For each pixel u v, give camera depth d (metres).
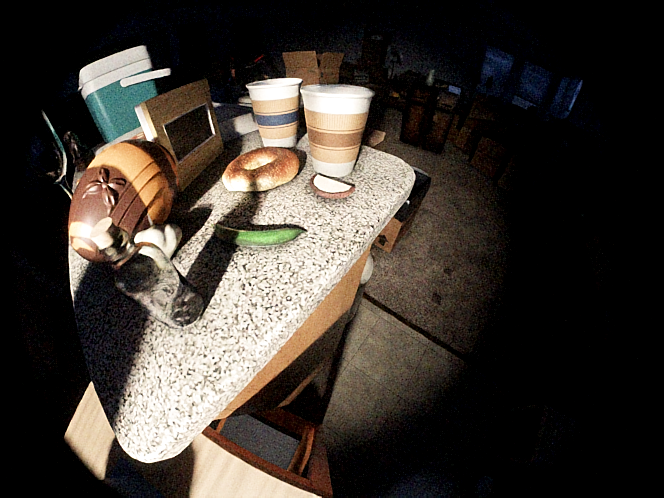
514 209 1.789
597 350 0.404
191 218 0.225
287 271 0.181
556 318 0.718
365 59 3.880
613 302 0.453
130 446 0.081
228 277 0.176
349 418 0.778
